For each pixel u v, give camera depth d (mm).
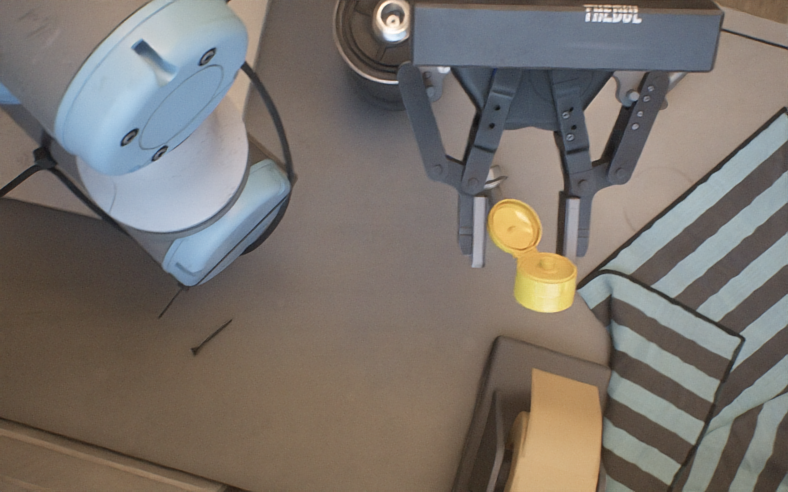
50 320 734
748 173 732
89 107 302
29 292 735
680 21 376
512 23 376
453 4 373
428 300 732
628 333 712
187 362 732
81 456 707
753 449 714
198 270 544
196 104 343
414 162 736
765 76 735
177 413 731
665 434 709
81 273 735
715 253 730
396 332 732
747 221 731
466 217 484
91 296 735
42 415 732
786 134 733
